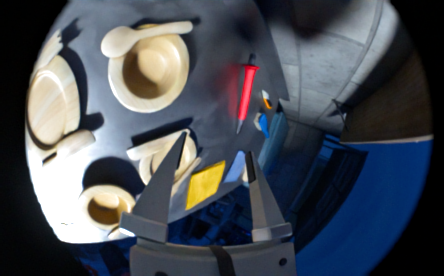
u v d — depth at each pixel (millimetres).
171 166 76
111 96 113
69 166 65
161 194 59
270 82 561
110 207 122
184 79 171
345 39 167
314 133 1525
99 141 110
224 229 1559
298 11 174
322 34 203
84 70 68
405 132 67
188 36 173
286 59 405
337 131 1081
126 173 156
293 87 626
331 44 215
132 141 157
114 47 74
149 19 108
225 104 328
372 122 240
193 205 342
